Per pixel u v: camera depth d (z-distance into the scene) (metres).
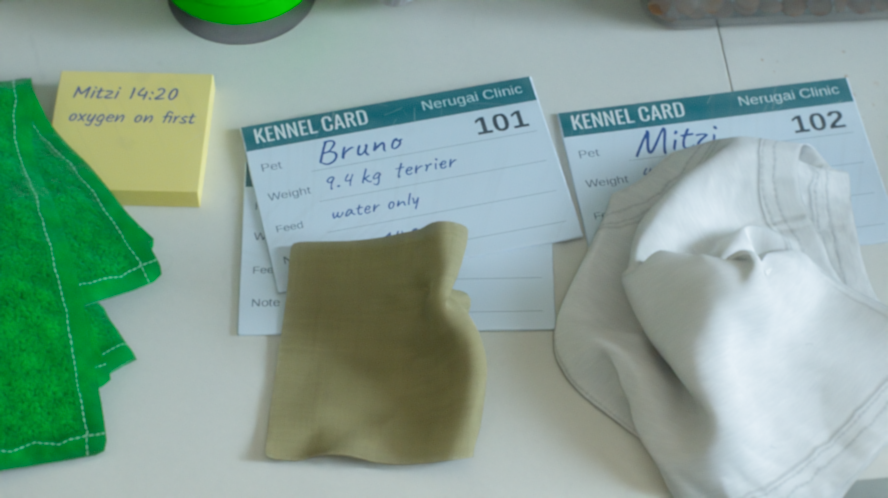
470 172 1.238
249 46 1.295
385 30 1.301
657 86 1.276
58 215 1.175
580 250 1.213
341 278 1.194
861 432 1.144
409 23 1.304
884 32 1.298
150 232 1.222
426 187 1.232
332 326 1.182
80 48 1.295
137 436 1.149
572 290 1.187
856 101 1.269
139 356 1.177
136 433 1.150
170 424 1.153
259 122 1.264
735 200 1.215
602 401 1.156
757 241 1.202
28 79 1.221
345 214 1.222
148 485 1.133
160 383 1.167
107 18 1.308
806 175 1.219
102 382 1.152
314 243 1.205
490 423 1.152
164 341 1.182
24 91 1.215
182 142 1.240
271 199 1.228
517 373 1.169
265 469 1.138
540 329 1.183
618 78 1.280
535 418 1.154
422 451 1.135
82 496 1.130
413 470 1.137
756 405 1.137
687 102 1.267
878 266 1.205
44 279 1.149
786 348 1.164
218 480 1.135
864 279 1.199
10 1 1.316
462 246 1.170
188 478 1.135
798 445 1.138
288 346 1.176
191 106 1.255
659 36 1.297
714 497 1.119
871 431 1.144
